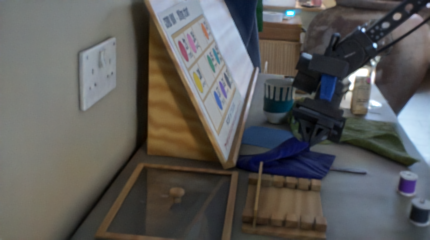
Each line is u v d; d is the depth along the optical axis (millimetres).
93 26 783
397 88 3360
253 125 1271
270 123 1293
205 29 1270
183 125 1026
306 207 853
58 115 685
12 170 575
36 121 622
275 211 834
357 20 3304
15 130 573
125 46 956
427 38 3370
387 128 1291
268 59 3866
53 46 650
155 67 999
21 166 595
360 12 3355
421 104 4502
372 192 941
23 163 599
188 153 1042
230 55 1464
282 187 921
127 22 955
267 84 1264
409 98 3518
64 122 707
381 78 3302
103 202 849
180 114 1020
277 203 861
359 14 3338
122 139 993
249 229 777
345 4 3438
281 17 3863
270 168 1011
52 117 666
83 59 733
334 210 865
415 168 1061
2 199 559
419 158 1117
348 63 1001
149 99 1020
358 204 891
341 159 1087
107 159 912
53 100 665
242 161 1005
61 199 721
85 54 736
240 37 1868
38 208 650
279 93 1254
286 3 4397
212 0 1532
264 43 3836
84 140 789
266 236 774
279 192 901
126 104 998
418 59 3319
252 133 1212
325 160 1073
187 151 1041
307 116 1062
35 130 622
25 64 582
